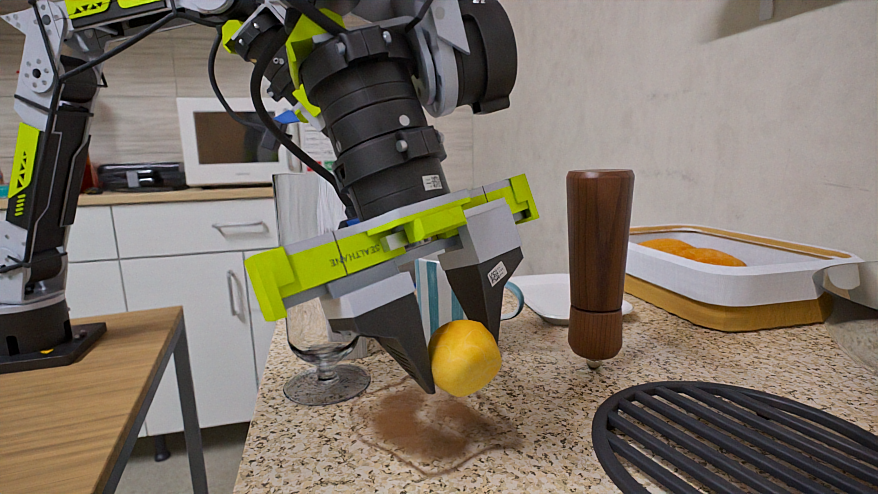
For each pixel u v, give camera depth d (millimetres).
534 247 1472
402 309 242
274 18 527
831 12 585
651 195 934
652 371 419
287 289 220
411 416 356
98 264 1315
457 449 314
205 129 1568
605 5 1032
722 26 744
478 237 274
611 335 401
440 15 244
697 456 300
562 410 359
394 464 301
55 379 584
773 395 337
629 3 955
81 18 535
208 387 1452
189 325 1405
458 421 347
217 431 1684
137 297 1356
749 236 660
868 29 548
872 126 551
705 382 359
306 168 1436
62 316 666
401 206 246
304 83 256
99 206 1291
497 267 282
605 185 371
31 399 534
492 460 302
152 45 1626
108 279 1328
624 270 398
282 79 532
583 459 301
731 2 724
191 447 910
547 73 1309
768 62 673
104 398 533
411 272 2010
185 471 1467
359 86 243
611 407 326
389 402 377
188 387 890
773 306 498
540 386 398
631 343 482
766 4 664
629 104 979
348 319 232
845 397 365
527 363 443
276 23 526
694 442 284
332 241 236
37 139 569
